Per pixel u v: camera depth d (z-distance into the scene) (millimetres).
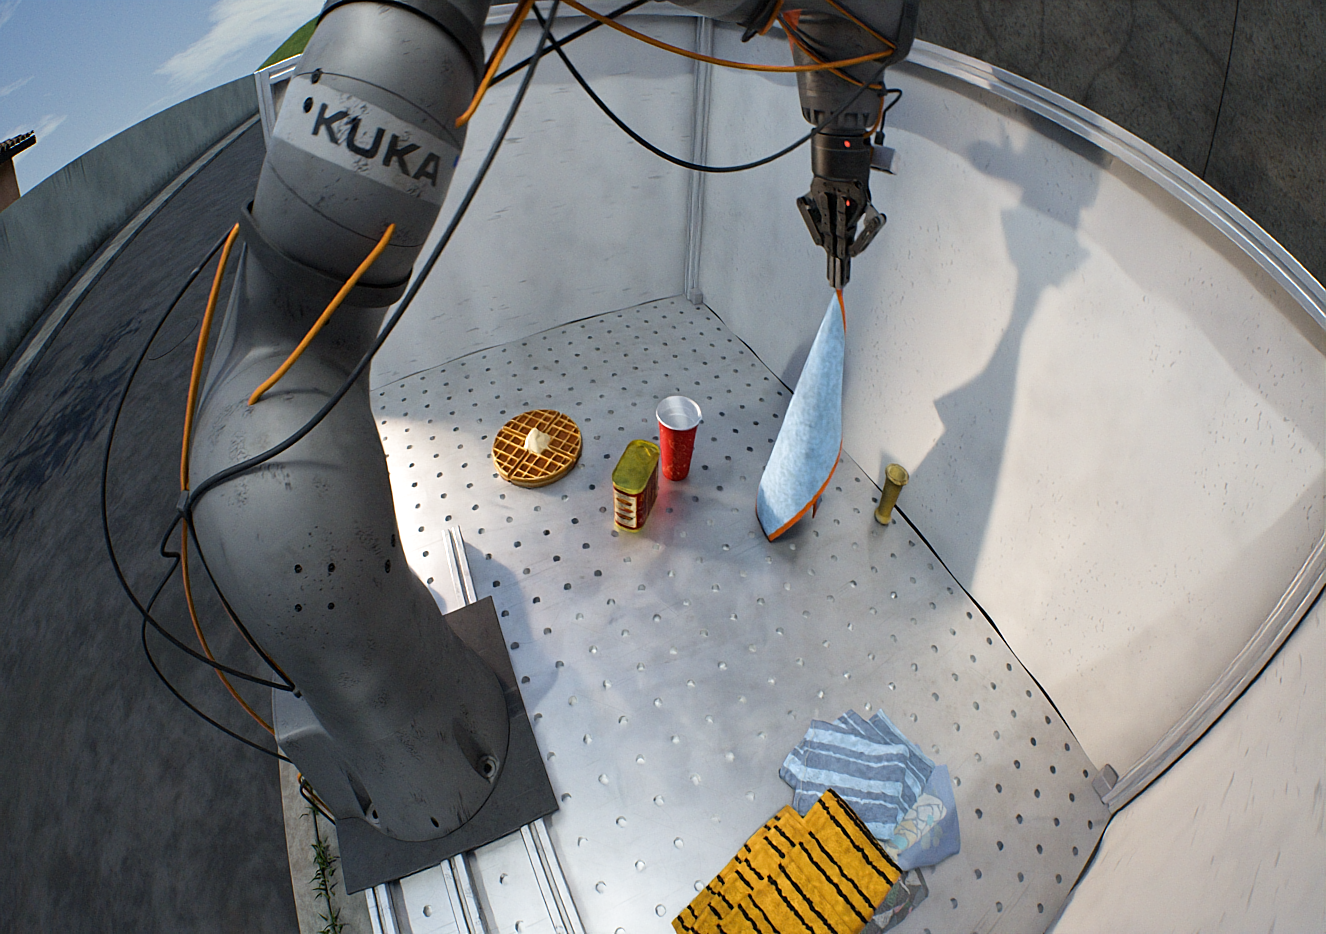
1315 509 240
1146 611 488
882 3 373
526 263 1139
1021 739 624
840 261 620
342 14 210
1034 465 634
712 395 1112
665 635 741
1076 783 567
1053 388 577
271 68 605
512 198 1039
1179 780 382
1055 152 476
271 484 254
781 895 485
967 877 508
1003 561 722
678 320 1313
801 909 471
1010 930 453
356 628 314
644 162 1150
